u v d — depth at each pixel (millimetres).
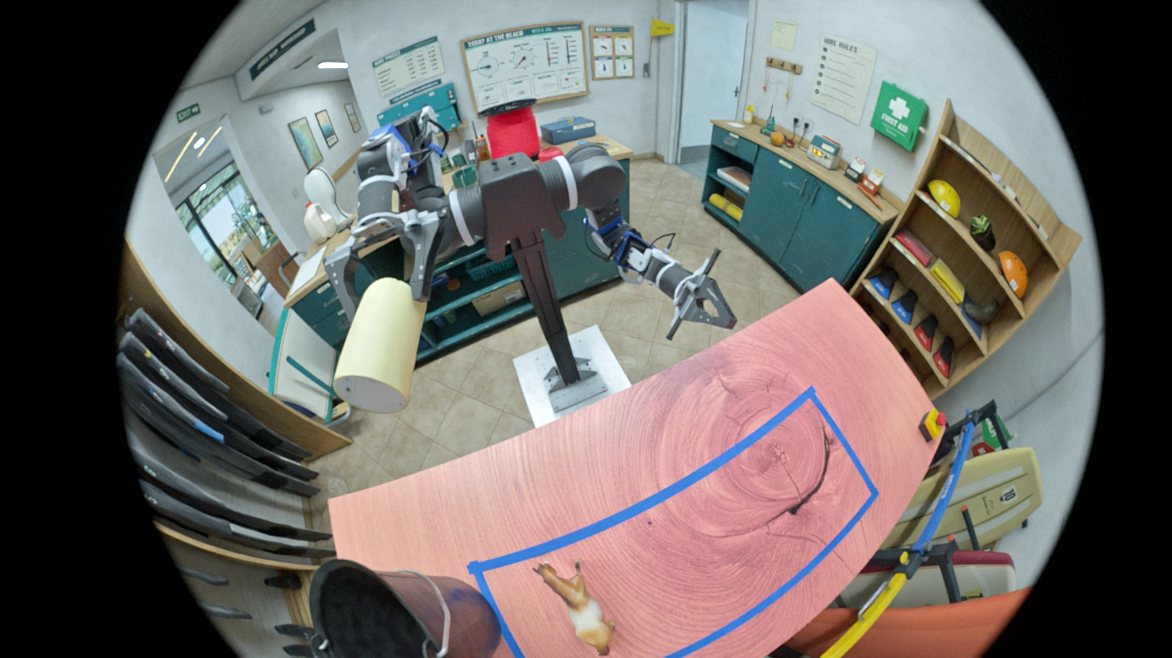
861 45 611
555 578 297
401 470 1204
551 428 578
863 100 878
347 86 2357
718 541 423
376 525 416
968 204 555
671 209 2483
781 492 463
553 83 2086
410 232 243
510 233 442
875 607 209
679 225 2325
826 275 1487
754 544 408
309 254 978
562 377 931
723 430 557
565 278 1625
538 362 1048
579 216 1349
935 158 586
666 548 426
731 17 1660
